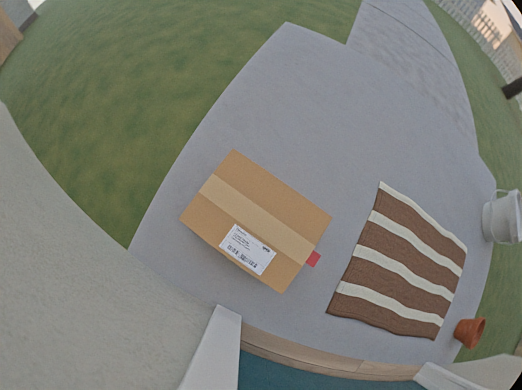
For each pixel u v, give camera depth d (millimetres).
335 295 466
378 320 440
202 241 502
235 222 394
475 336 287
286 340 445
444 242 487
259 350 438
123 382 115
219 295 473
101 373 107
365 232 502
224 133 565
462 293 442
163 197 524
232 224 393
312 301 469
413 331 422
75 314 161
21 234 183
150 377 147
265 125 571
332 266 489
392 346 422
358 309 455
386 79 637
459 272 460
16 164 338
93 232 441
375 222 508
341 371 413
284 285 368
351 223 513
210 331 312
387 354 416
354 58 655
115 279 318
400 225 505
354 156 555
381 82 631
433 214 517
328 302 468
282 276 372
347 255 495
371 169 547
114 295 268
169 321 298
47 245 232
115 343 167
